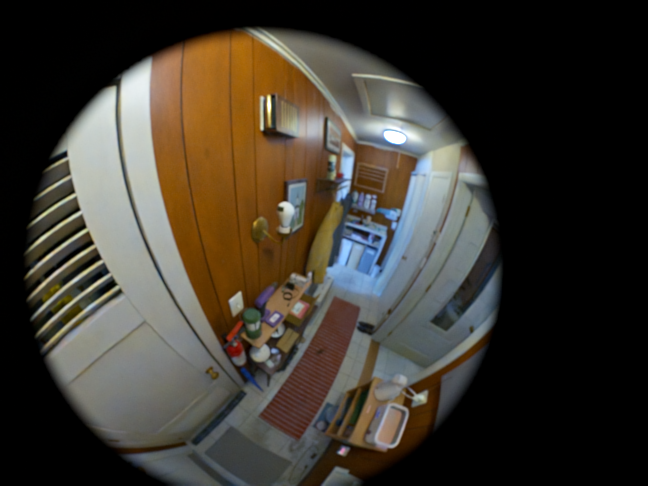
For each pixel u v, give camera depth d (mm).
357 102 586
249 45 158
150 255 326
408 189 1694
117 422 244
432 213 940
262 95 323
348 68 261
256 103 327
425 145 778
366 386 691
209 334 568
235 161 388
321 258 1178
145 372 368
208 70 169
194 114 229
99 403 197
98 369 218
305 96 469
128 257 259
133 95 104
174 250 338
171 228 324
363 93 433
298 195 742
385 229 2286
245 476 536
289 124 412
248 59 200
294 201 730
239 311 723
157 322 370
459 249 600
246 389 1308
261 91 310
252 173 462
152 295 337
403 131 752
